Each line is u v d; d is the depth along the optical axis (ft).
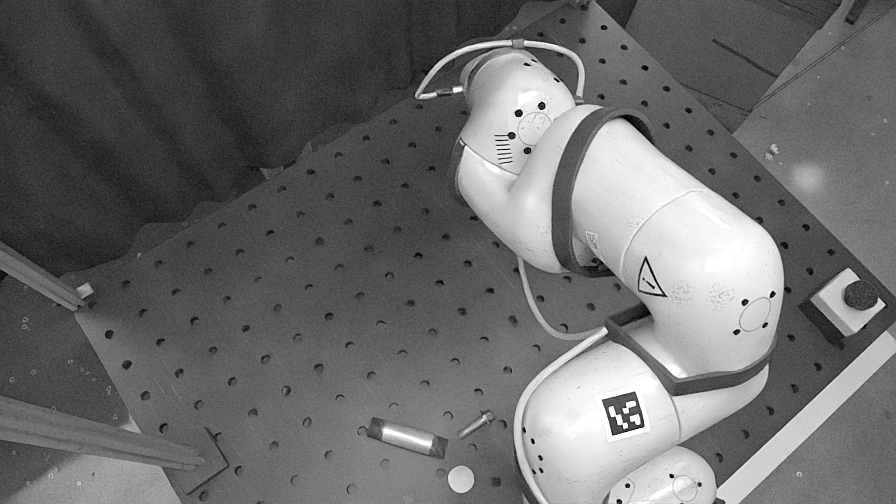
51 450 4.764
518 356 2.835
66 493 4.659
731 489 2.676
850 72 6.427
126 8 1.973
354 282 2.927
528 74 1.613
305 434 2.671
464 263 3.024
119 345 2.772
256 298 2.878
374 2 2.692
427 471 2.640
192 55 2.324
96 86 2.128
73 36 1.937
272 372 2.760
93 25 1.898
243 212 3.030
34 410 1.453
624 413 1.252
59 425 1.525
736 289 1.117
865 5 6.773
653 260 1.193
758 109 6.202
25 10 1.766
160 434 2.644
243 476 2.599
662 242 1.183
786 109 6.218
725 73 5.477
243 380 2.742
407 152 3.190
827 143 6.095
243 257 2.947
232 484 2.586
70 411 4.874
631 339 1.322
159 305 2.846
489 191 1.616
